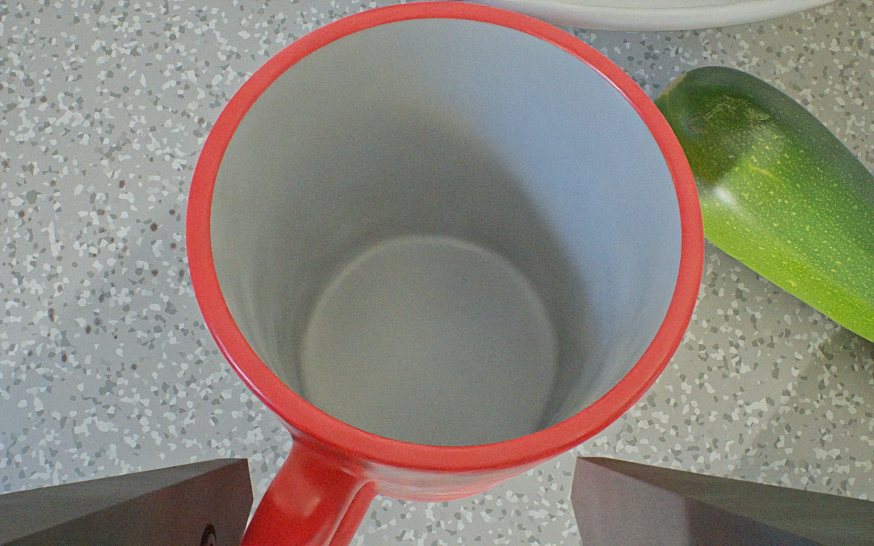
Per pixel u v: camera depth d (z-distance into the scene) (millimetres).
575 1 140
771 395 245
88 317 235
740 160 201
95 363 233
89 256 238
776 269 219
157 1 251
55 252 237
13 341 232
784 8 139
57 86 245
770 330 248
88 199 240
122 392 232
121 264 238
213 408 233
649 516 89
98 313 235
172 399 233
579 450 238
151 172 243
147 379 233
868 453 244
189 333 236
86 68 247
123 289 237
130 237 239
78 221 239
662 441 240
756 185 202
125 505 73
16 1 249
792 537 55
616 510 104
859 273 209
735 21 139
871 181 210
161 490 84
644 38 260
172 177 243
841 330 249
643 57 259
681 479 93
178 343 235
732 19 138
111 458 229
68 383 232
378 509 232
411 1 257
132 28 250
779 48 263
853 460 243
